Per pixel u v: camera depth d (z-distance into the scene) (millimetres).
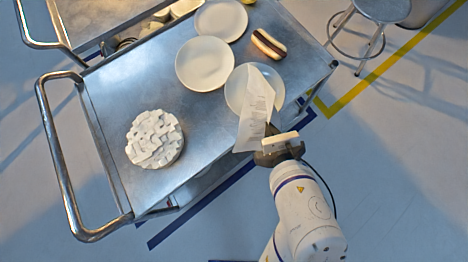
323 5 2155
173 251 1329
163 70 984
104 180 1515
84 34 1083
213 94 928
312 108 1705
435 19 2043
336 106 1706
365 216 1382
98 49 1998
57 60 1957
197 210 1422
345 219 1378
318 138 1604
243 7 1106
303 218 490
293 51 1010
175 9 1731
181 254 1322
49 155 1597
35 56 1981
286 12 1101
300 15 2109
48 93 1817
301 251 456
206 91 916
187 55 1001
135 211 745
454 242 1309
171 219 1404
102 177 1524
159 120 796
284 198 538
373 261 1282
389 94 1735
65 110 1748
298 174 568
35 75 1895
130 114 898
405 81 1780
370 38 1972
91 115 899
